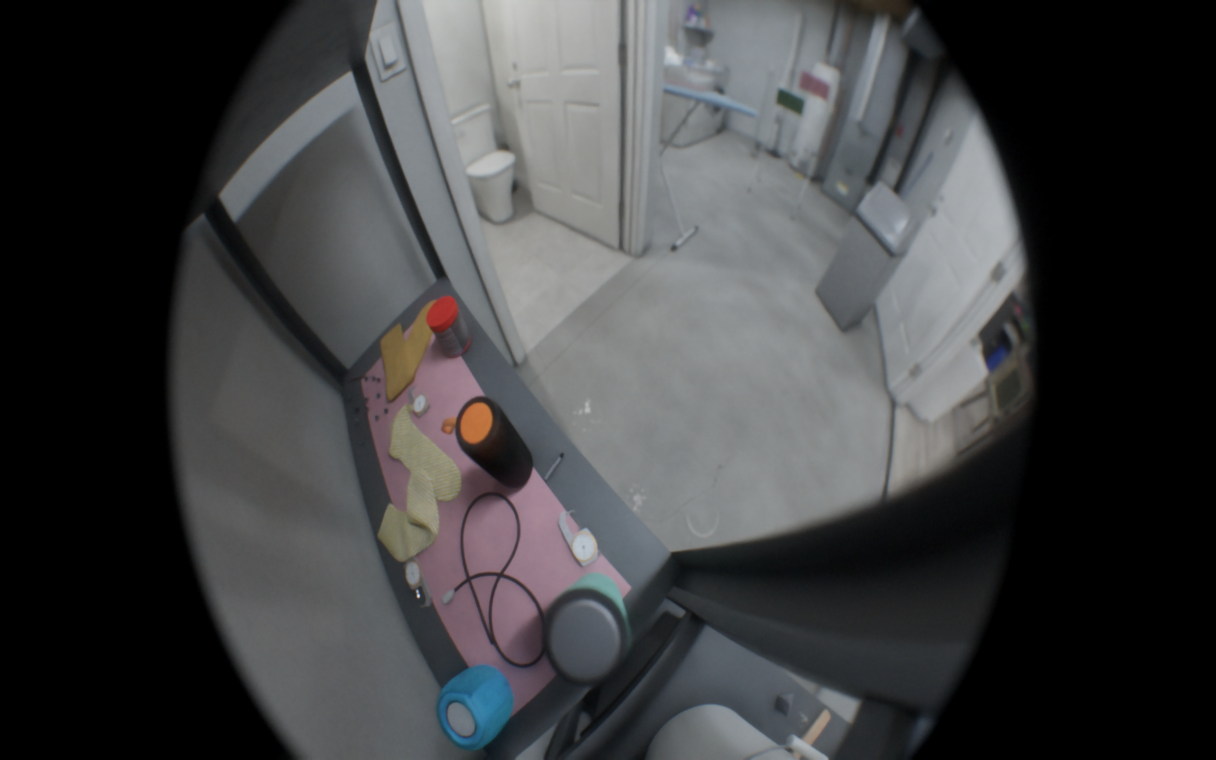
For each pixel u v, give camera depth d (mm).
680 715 288
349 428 469
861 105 1424
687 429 1130
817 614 80
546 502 407
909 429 994
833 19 1135
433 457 437
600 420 1167
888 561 56
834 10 1103
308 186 303
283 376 303
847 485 927
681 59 2333
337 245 438
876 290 1096
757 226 1909
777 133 2960
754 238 1816
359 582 278
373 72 289
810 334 1360
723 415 1151
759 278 1586
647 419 1161
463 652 288
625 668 574
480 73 1456
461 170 622
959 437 864
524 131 1498
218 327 127
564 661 160
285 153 214
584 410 1192
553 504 406
